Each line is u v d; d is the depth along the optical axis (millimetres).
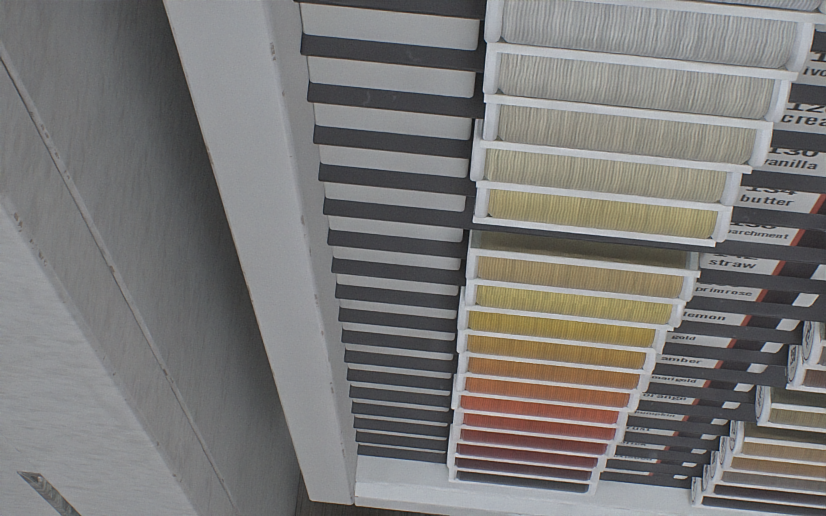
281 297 453
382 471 701
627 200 387
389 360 568
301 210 391
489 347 509
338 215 437
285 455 887
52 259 355
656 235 408
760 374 543
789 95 347
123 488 573
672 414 602
